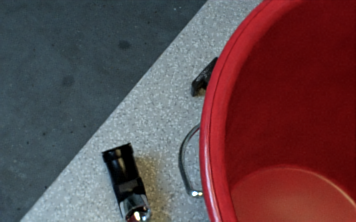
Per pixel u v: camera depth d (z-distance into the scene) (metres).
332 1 0.306
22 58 1.658
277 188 0.542
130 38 1.717
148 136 0.571
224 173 0.231
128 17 1.759
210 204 0.222
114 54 1.683
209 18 0.656
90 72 1.645
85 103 1.589
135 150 0.562
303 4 0.291
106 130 0.572
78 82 1.625
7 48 1.674
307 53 0.353
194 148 0.566
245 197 0.536
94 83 1.626
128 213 0.506
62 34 1.712
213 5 0.666
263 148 0.494
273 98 0.394
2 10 1.748
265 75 0.340
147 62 1.674
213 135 0.237
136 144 0.566
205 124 0.240
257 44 0.278
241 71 0.271
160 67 0.616
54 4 1.771
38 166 1.482
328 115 0.450
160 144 0.567
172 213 0.530
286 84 0.384
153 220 0.525
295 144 0.507
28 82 1.616
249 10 0.665
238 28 0.269
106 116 1.571
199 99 0.597
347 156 0.499
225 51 0.260
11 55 1.662
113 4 1.784
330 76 0.393
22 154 1.497
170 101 0.594
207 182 0.226
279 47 0.319
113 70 1.653
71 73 1.640
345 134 0.471
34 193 1.442
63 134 1.535
